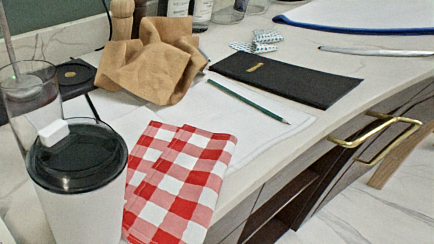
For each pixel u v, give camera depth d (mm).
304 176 1023
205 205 338
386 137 1044
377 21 752
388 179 1484
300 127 461
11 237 313
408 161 1671
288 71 587
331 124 469
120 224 274
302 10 856
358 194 1496
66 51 688
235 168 396
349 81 544
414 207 1458
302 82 550
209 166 386
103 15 706
